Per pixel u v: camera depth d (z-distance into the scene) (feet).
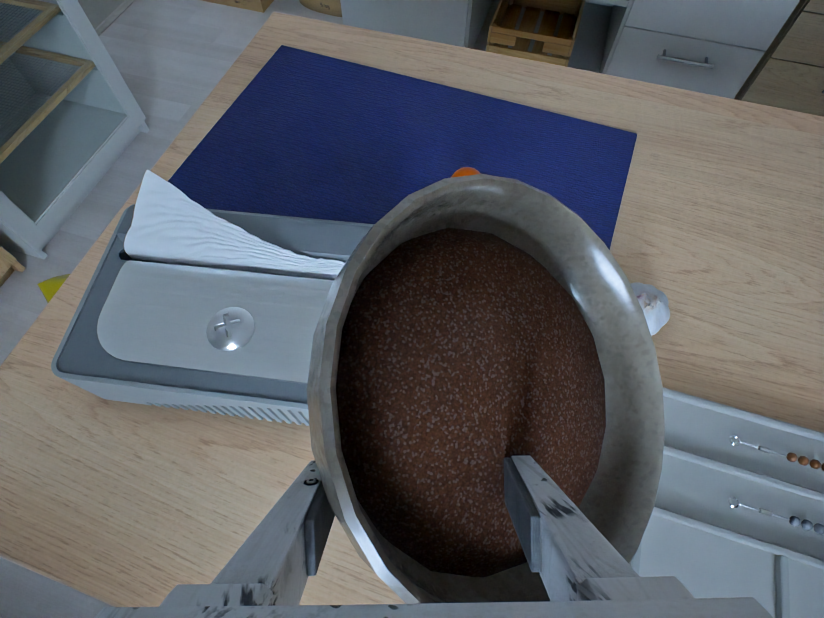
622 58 5.235
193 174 1.815
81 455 1.340
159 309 1.302
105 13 7.212
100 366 1.251
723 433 1.322
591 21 6.371
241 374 1.214
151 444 1.353
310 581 1.189
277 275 1.409
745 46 4.759
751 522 1.215
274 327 1.269
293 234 1.386
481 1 5.813
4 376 1.454
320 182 1.787
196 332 1.269
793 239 1.659
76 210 5.404
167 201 1.347
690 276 1.593
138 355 1.244
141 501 1.281
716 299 1.550
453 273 0.461
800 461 1.268
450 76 2.087
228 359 1.233
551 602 0.190
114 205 5.431
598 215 1.699
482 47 6.133
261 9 7.121
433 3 5.377
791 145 1.870
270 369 1.218
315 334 0.384
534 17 6.372
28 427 1.379
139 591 1.182
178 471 1.317
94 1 7.369
